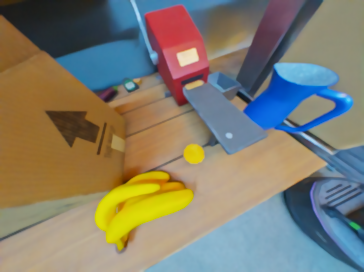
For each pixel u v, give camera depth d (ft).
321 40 0.536
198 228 0.540
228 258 1.994
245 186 0.618
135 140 0.958
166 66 0.863
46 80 0.475
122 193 0.461
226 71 1.463
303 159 0.657
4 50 0.370
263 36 0.784
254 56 0.906
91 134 0.614
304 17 0.625
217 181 0.656
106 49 1.332
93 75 1.504
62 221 0.653
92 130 0.632
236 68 1.471
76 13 1.027
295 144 0.720
